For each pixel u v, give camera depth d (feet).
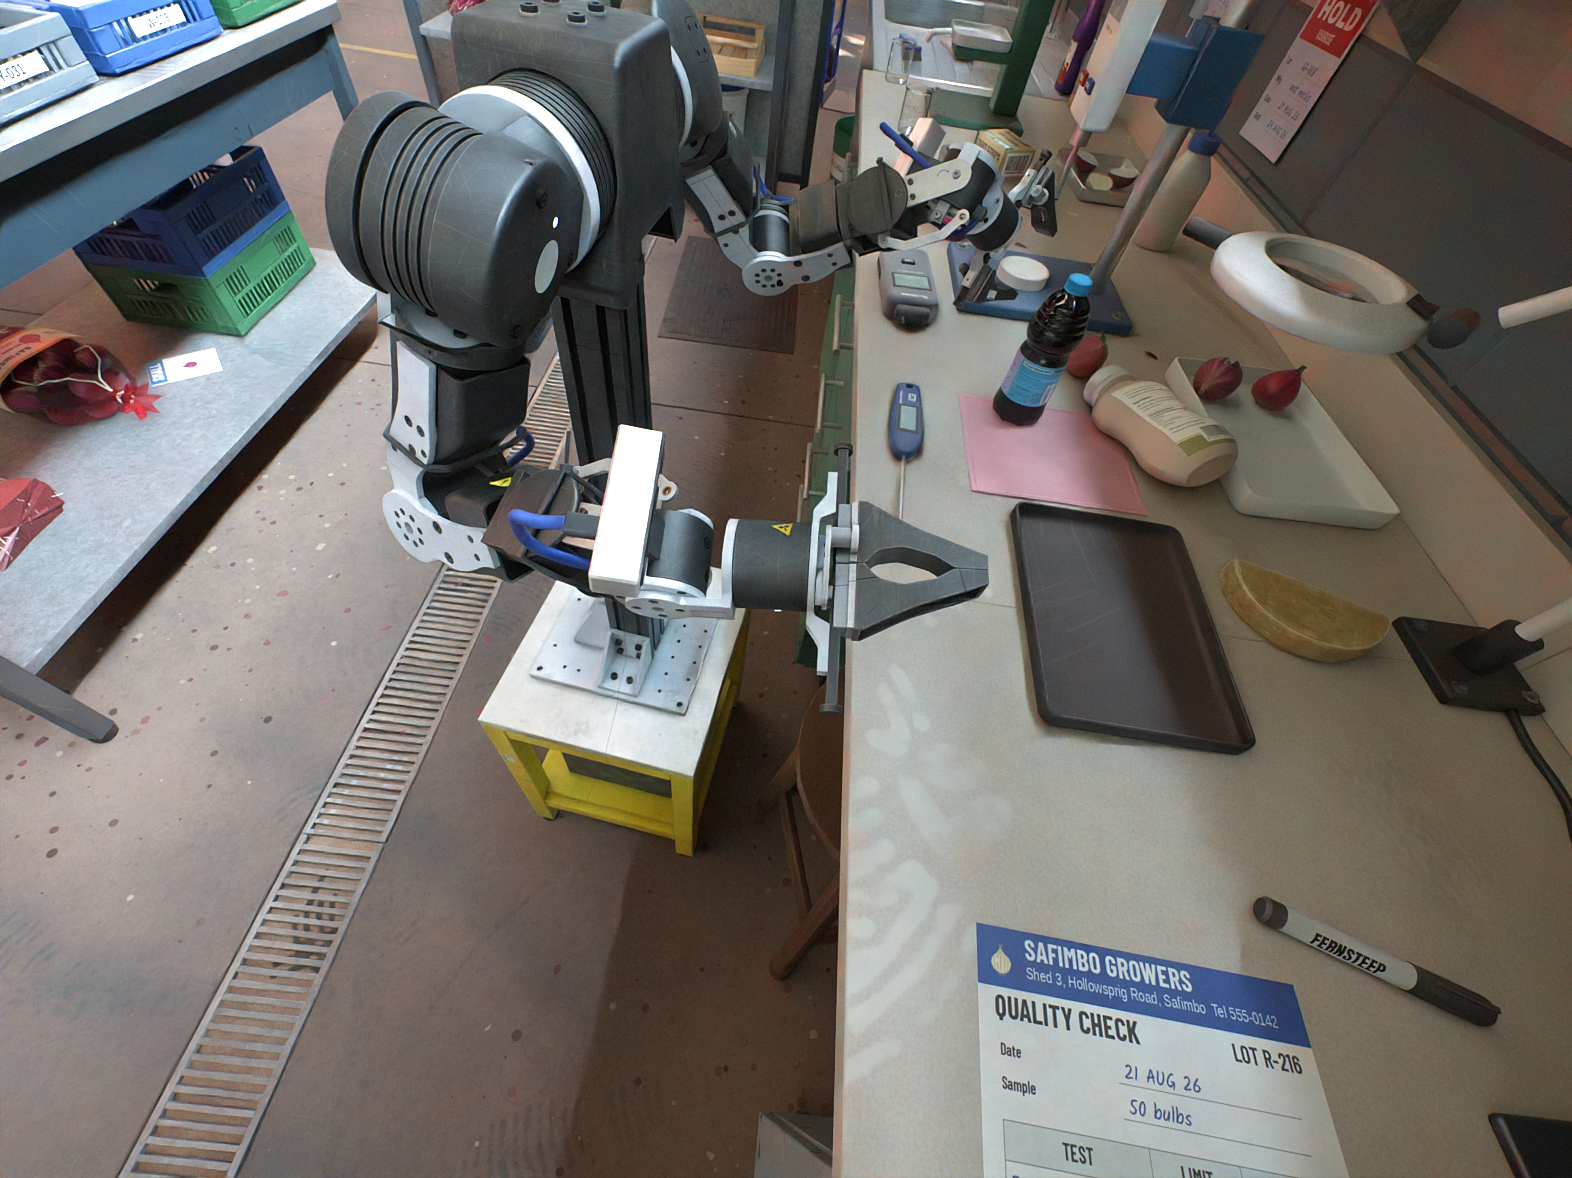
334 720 4.406
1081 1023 1.272
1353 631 1.870
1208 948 1.385
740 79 8.084
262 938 3.647
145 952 3.515
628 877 4.011
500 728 2.966
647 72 1.331
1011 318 2.935
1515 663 1.952
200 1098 3.217
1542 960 1.448
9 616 3.838
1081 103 2.495
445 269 1.044
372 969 3.581
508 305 1.118
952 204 2.098
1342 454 2.478
